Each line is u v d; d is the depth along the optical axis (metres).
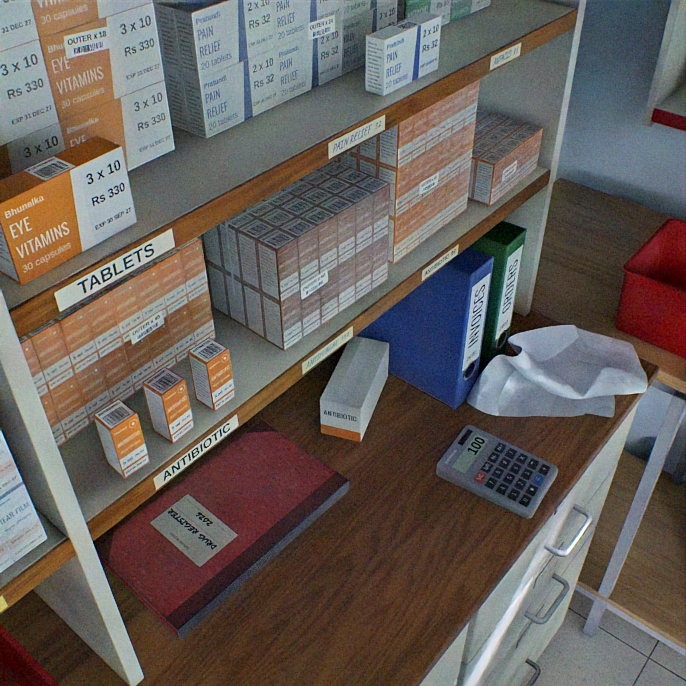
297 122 0.751
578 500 1.237
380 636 0.904
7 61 0.550
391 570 0.972
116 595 0.948
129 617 0.925
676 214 1.675
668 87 1.439
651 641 1.823
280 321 0.833
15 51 0.552
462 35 0.938
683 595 1.718
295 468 1.073
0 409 0.605
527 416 1.174
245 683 0.862
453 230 1.045
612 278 1.486
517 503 1.033
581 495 1.240
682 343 1.287
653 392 1.957
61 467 0.628
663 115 1.414
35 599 0.944
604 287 1.464
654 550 1.811
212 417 0.783
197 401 0.801
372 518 1.034
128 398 0.805
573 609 1.893
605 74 1.619
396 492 1.067
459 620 0.918
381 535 1.013
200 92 0.697
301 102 0.788
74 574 0.739
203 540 0.984
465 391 1.187
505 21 0.978
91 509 0.696
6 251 0.535
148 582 0.937
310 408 1.193
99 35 0.599
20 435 0.604
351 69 0.852
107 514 0.698
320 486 1.049
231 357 0.853
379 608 0.932
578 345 1.292
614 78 1.611
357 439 1.136
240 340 0.875
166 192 0.650
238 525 1.001
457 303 1.066
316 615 0.926
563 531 1.250
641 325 1.323
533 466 1.077
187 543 0.980
